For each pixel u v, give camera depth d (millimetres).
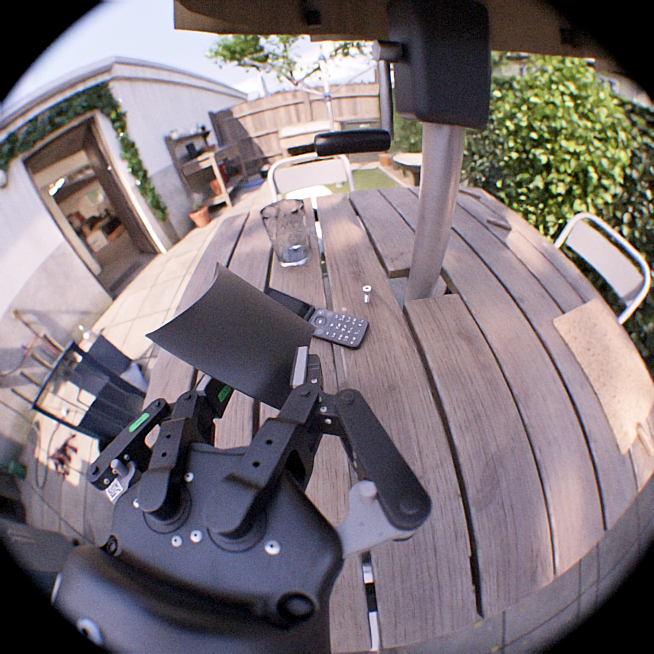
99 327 1618
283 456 61
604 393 142
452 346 239
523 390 187
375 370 236
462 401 198
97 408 661
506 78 636
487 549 101
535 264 308
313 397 89
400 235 395
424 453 175
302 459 75
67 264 1215
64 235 1144
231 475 52
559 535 77
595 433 123
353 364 245
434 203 201
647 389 103
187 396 93
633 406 108
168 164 1964
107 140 1042
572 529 73
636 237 337
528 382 191
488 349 228
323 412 87
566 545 64
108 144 1079
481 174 1472
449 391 207
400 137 2792
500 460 152
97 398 659
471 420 184
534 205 755
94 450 824
